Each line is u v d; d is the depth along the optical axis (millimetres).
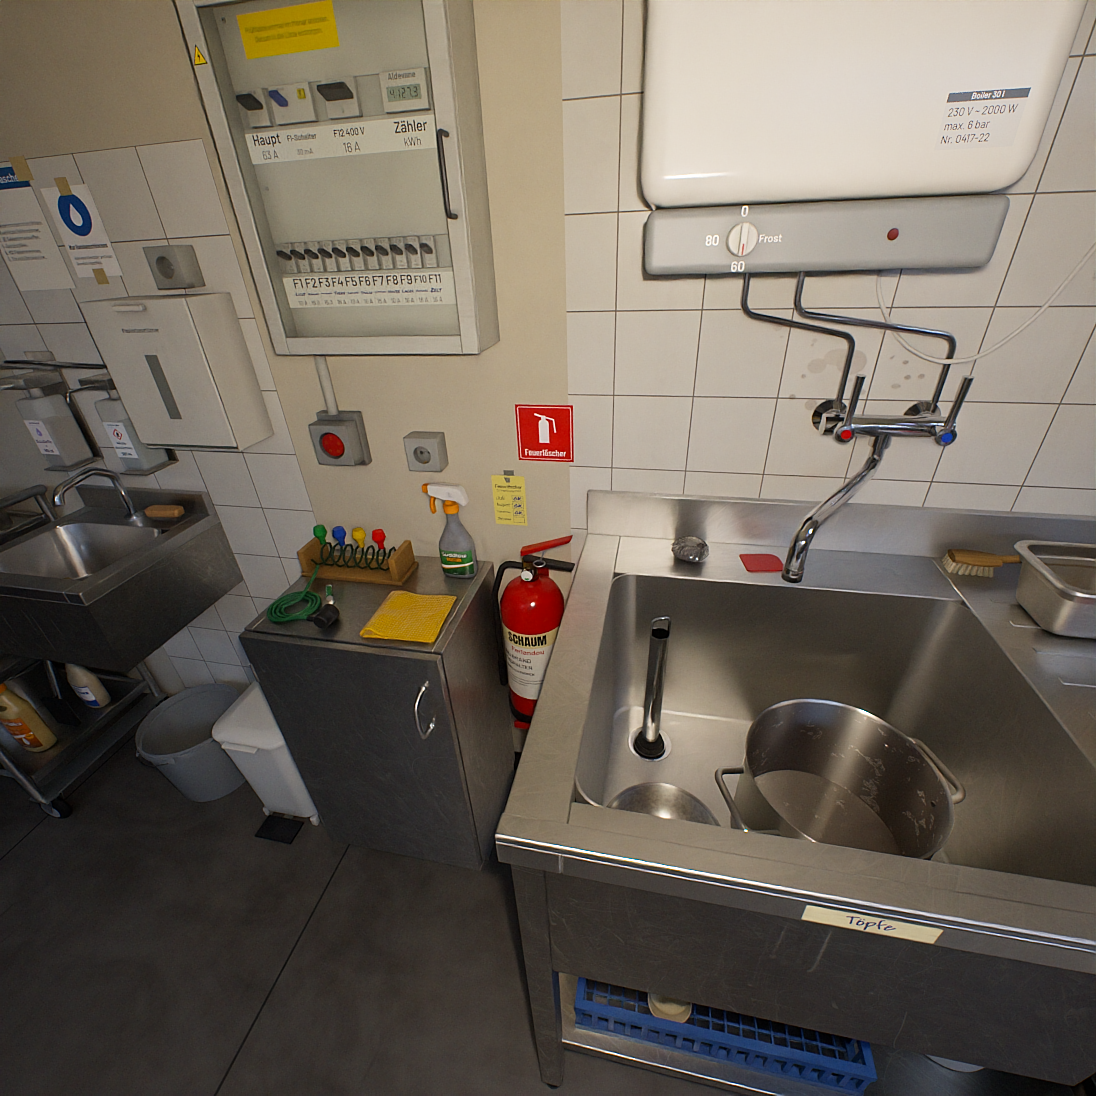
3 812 1590
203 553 1338
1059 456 894
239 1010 1150
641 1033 936
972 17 461
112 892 1377
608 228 860
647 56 535
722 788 806
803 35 490
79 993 1184
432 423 1108
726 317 891
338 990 1177
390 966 1214
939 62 480
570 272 905
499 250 910
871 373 889
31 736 1506
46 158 986
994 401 872
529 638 1139
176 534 1261
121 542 1341
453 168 749
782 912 516
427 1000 1156
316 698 1096
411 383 1071
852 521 1008
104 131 941
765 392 940
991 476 933
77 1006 1163
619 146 801
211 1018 1139
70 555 1351
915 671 974
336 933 1278
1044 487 924
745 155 545
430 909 1318
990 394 868
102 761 1745
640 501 1079
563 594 1271
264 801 1498
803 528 670
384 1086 1036
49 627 1134
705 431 998
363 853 1448
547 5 734
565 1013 988
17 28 882
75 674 1622
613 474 1083
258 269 882
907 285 816
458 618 1063
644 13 718
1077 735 645
